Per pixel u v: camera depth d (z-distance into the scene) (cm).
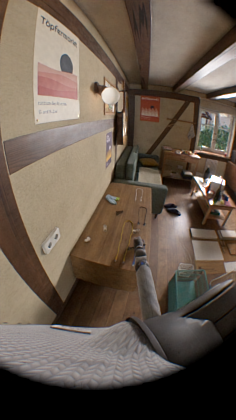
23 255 51.0
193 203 249.0
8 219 43.4
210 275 107.0
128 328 8.1
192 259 136.6
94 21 69.4
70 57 61.2
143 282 58.4
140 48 95.4
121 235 116.1
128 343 5.9
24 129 46.1
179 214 219.3
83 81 82.1
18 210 48.2
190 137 304.3
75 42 60.8
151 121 327.2
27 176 51.7
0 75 29.8
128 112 330.5
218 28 34.8
